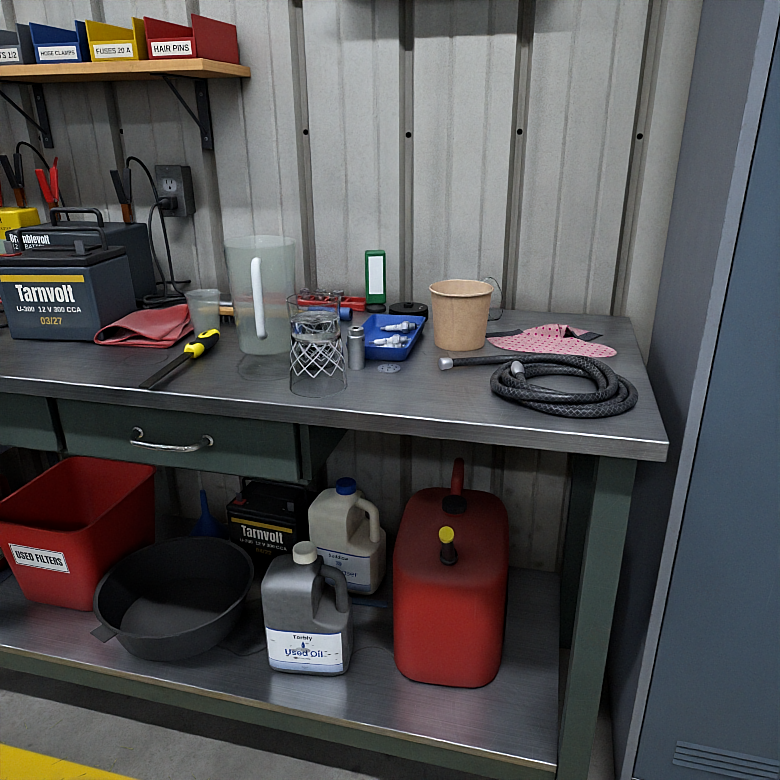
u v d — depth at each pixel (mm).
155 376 1003
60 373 1055
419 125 1309
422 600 1201
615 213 1279
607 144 1237
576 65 1201
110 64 1215
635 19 1151
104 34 1266
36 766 1339
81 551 1392
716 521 994
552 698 1247
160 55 1206
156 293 1561
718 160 894
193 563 1582
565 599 1573
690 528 1009
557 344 1160
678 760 1186
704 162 983
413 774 1316
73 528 1685
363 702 1241
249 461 1028
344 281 1475
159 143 1462
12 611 1483
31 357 1130
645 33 1158
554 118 1243
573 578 1545
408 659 1270
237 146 1419
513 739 1164
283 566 1266
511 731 1179
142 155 1483
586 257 1324
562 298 1367
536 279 1365
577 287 1351
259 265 1026
